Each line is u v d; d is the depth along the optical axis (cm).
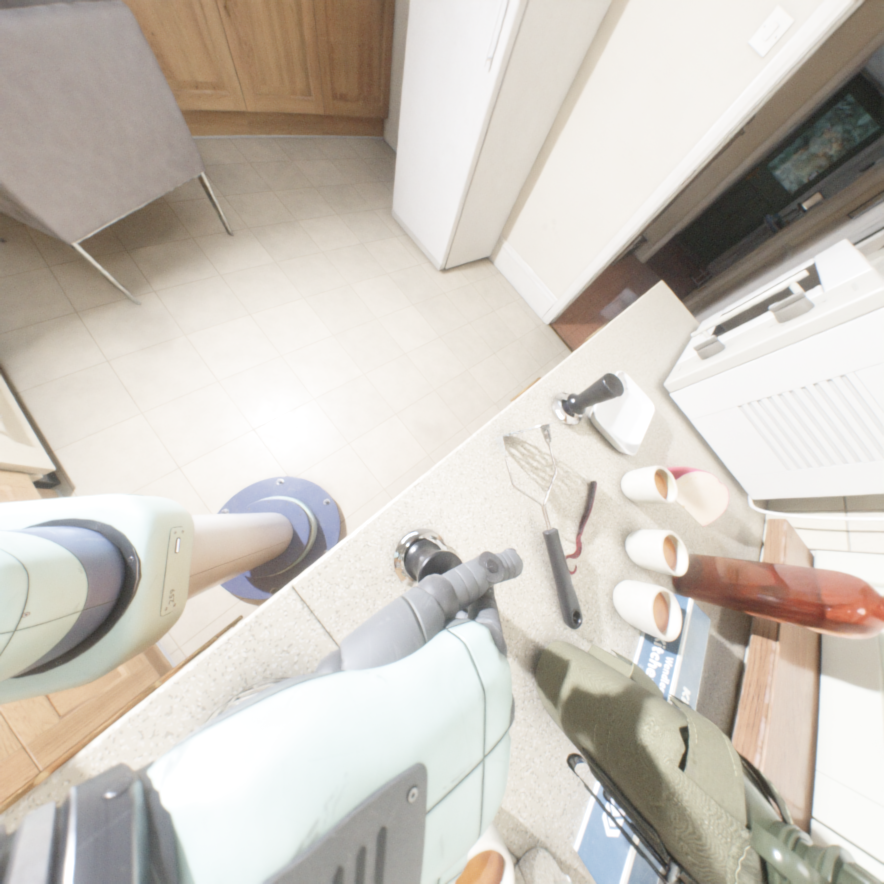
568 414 37.5
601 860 19.6
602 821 21.4
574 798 22.8
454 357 150.4
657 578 35.2
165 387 95.4
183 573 31.3
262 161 149.1
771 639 30.3
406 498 26.7
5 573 16.4
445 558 17.4
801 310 33.8
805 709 27.6
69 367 86.4
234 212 130.8
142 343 97.2
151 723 15.8
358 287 142.8
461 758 6.4
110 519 26.2
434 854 5.5
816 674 30.3
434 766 5.8
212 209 126.9
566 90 109.3
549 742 23.7
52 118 59.0
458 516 28.0
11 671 17.0
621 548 34.6
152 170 83.8
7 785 32.5
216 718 5.3
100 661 22.7
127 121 72.1
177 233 116.3
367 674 6.6
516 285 191.6
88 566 21.9
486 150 110.9
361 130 187.4
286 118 155.8
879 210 143.8
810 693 28.8
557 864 20.6
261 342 114.0
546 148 131.8
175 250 113.4
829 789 23.2
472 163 112.1
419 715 6.2
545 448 35.6
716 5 74.1
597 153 118.7
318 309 129.5
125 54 65.0
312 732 5.1
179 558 30.7
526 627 26.6
